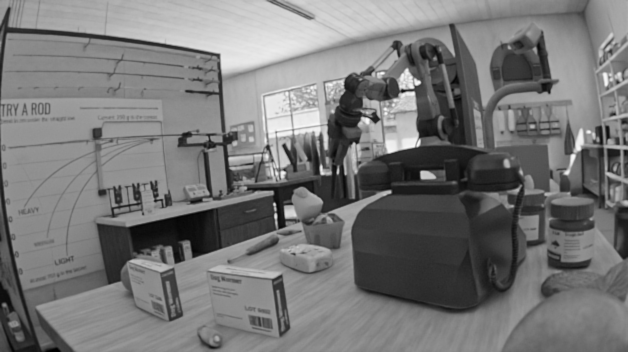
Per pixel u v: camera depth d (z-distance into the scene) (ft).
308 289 1.478
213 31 18.874
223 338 1.067
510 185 1.042
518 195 1.061
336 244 2.103
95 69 6.498
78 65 6.134
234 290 1.119
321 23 19.593
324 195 17.759
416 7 17.411
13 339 3.830
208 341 0.986
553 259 1.219
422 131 2.944
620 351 0.304
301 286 1.524
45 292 5.338
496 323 0.921
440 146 1.247
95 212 6.472
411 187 1.320
